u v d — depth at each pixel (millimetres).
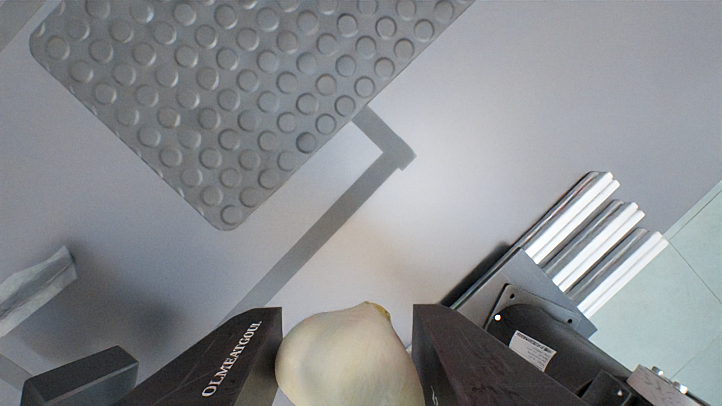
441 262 269
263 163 243
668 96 262
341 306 268
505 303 245
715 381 1176
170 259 251
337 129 243
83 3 218
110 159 237
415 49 239
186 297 257
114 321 255
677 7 252
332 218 256
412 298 271
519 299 246
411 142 252
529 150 260
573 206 249
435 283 271
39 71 225
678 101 264
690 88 263
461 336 74
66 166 235
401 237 263
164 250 250
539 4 244
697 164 273
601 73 255
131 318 256
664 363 1147
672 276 1097
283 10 228
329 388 61
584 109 259
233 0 225
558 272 257
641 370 146
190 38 227
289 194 251
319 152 248
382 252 263
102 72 226
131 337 258
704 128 269
